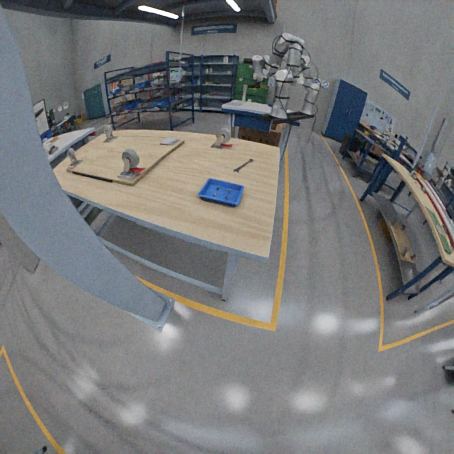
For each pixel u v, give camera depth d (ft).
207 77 13.105
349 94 9.030
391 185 7.081
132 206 1.536
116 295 1.605
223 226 1.439
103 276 1.368
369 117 10.376
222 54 9.889
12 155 0.253
